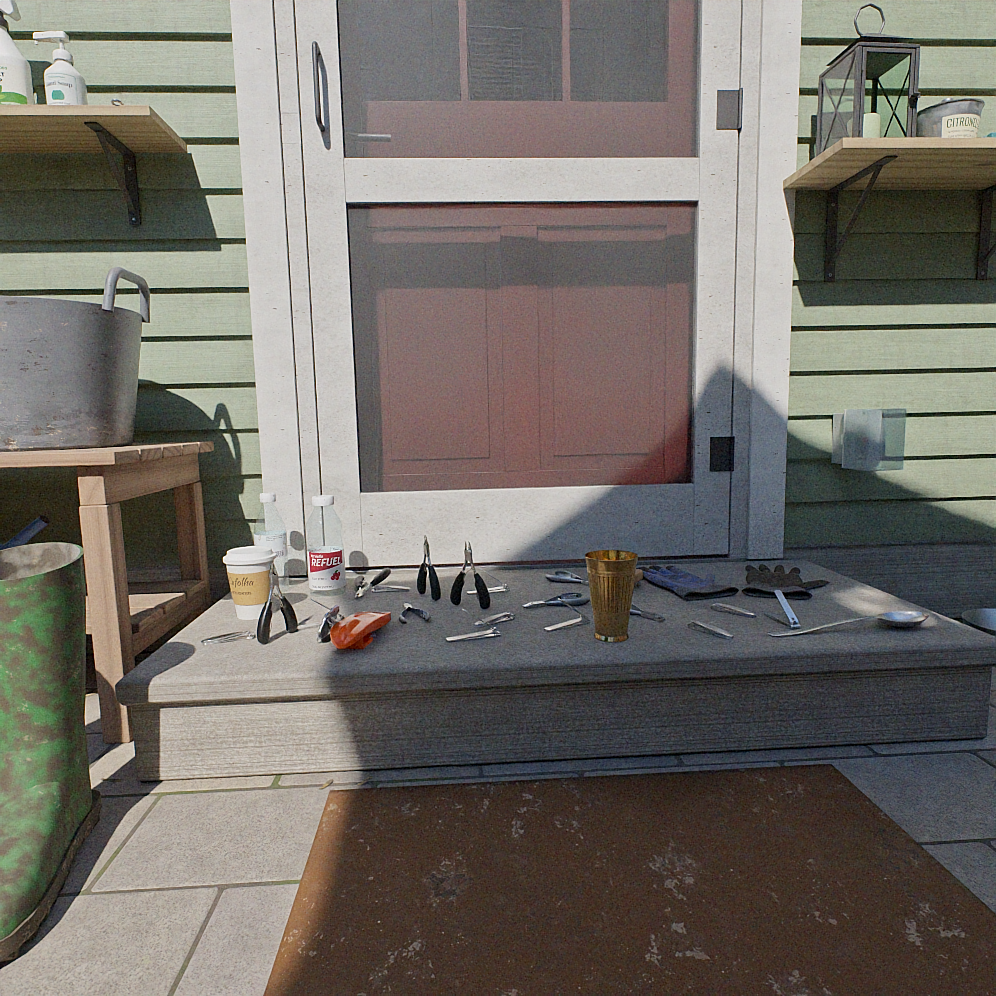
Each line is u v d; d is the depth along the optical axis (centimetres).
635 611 117.6
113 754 106.7
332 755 98.8
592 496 155.4
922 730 103.9
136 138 132.9
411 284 148.0
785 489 158.2
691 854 78.6
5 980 63.7
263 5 137.1
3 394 106.7
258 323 145.0
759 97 145.8
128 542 151.2
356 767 99.3
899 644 100.9
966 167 137.1
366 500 152.5
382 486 153.4
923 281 154.7
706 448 155.5
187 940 68.0
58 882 73.9
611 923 68.3
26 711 77.9
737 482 156.8
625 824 84.6
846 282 153.7
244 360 147.5
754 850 79.1
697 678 99.2
